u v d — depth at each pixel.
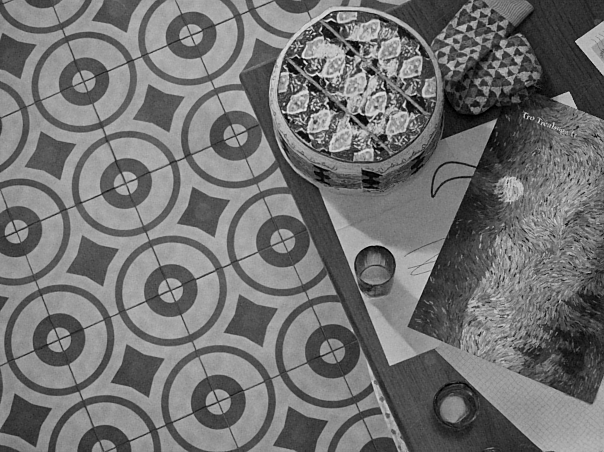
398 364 1.452
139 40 2.364
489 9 1.544
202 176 2.300
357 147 1.417
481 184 1.499
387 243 1.484
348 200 1.497
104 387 2.212
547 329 1.457
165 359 2.223
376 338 1.459
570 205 1.492
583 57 1.537
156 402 2.205
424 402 1.442
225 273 2.258
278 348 2.226
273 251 2.267
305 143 1.419
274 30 2.366
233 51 2.357
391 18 1.456
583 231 1.484
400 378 1.448
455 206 1.494
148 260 2.265
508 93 1.507
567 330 1.457
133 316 2.241
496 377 1.446
